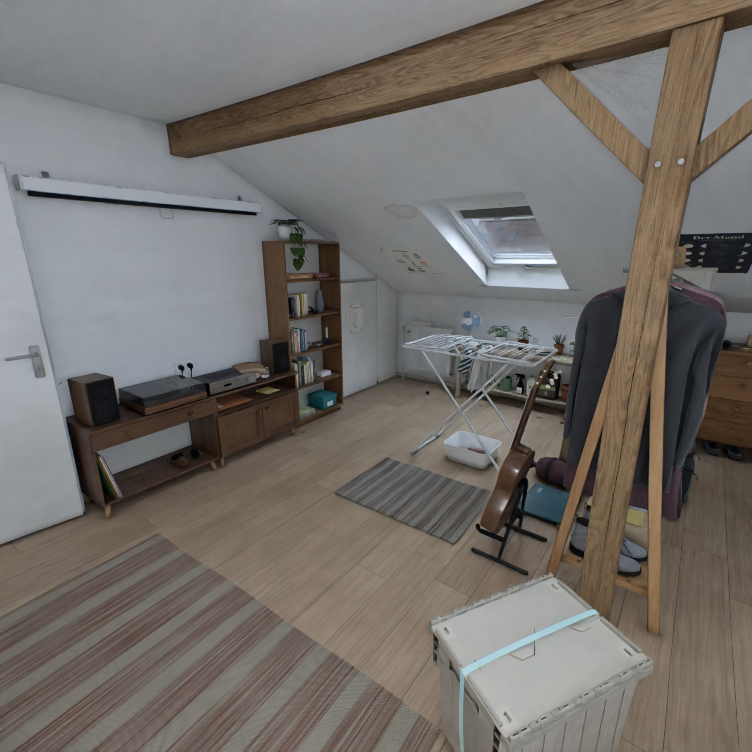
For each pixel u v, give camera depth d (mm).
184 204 2991
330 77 2049
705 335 1600
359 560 2311
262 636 1863
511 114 2026
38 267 2483
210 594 2089
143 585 2150
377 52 1839
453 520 2634
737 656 1801
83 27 1674
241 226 3468
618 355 1585
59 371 2644
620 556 2012
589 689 1205
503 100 1957
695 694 1648
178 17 1585
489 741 1225
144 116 2738
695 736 1513
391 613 1980
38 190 2363
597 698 1189
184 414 2925
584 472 1929
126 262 2837
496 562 2299
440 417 4275
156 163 2888
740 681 1702
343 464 3340
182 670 1723
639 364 1552
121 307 2857
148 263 2947
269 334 3856
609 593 1810
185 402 2887
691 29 1291
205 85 2214
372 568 2254
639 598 2077
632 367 1567
